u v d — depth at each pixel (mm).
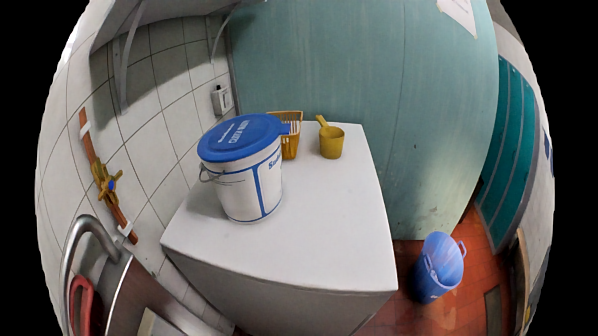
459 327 618
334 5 458
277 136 302
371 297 273
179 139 458
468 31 250
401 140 719
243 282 324
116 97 198
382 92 622
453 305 763
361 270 283
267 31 562
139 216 319
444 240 898
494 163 904
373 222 350
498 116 693
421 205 900
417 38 434
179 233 359
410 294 945
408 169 793
